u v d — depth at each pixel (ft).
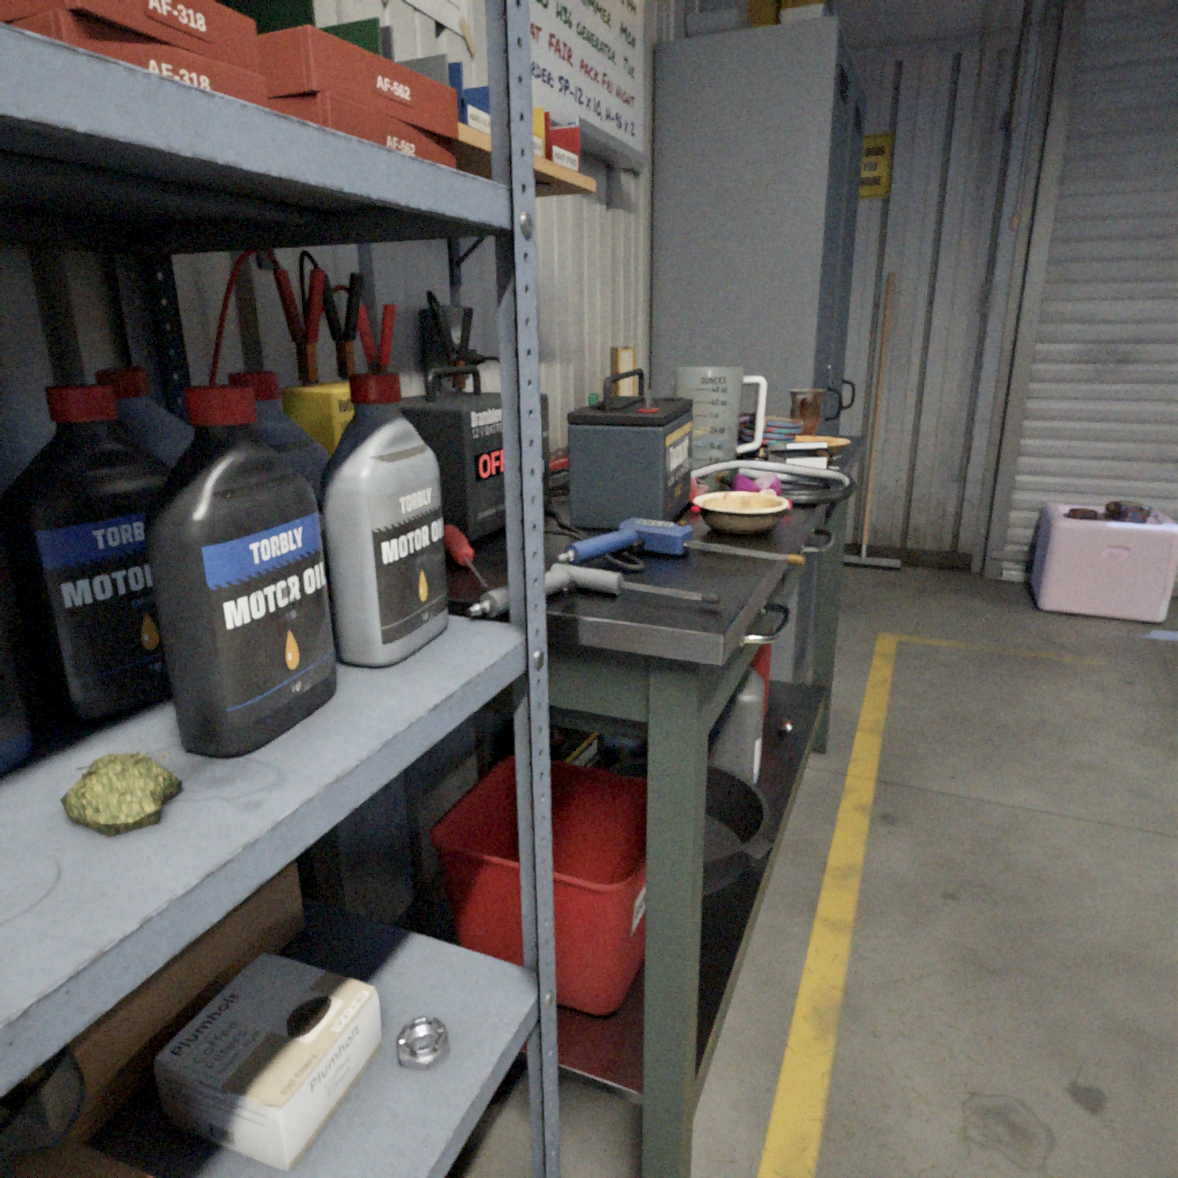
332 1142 2.224
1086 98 10.473
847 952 4.984
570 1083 4.131
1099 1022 4.467
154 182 1.786
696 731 2.578
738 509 3.709
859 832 6.171
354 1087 2.386
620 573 2.701
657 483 3.446
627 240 6.561
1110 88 10.366
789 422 4.986
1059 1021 4.475
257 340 3.153
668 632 2.404
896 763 7.146
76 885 1.299
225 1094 2.134
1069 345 11.253
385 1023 2.606
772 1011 4.557
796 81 6.278
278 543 1.701
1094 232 10.804
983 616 10.769
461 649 2.252
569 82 5.220
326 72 1.594
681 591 2.612
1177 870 5.709
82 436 1.743
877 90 11.442
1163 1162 3.716
